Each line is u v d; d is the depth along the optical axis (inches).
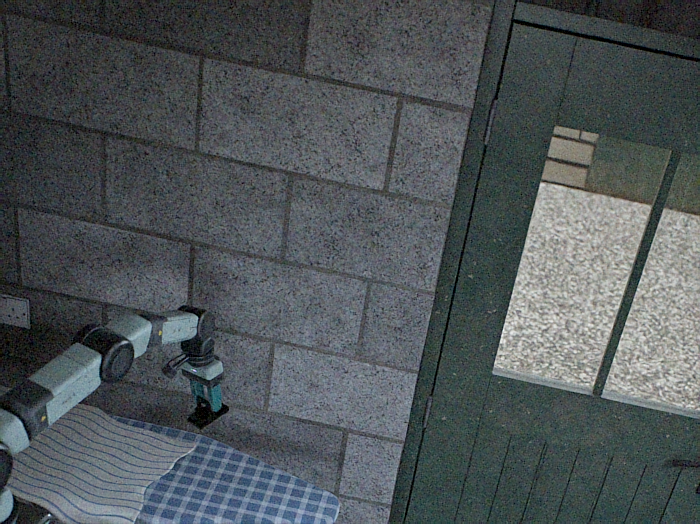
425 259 98.72
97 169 97.80
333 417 110.51
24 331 109.36
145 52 90.87
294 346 106.17
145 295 104.96
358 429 110.99
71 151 97.09
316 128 92.75
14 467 98.98
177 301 104.89
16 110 95.43
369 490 115.57
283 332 105.33
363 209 96.64
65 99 94.23
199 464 104.24
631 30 85.67
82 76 92.81
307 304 103.13
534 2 84.29
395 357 105.27
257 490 102.49
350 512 117.71
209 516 98.16
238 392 110.31
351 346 105.25
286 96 91.46
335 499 103.46
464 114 90.39
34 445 102.14
